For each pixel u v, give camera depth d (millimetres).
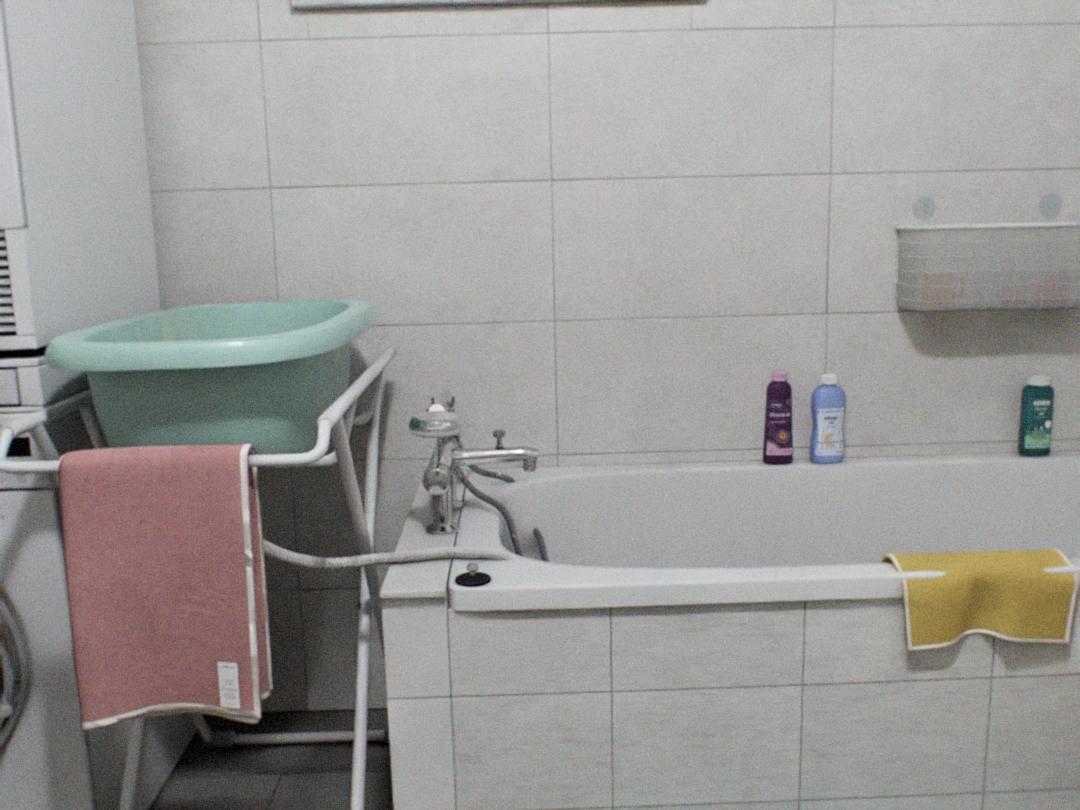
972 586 1502
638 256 2157
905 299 2108
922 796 1587
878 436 2239
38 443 1437
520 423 2219
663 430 2228
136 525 1303
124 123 1905
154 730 1968
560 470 2192
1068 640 1519
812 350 2201
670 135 2111
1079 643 1544
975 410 2232
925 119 2114
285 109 2087
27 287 1515
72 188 1672
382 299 2163
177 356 1324
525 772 1566
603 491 2158
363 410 2207
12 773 1660
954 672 1548
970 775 1582
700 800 1581
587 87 2090
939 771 1579
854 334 2196
